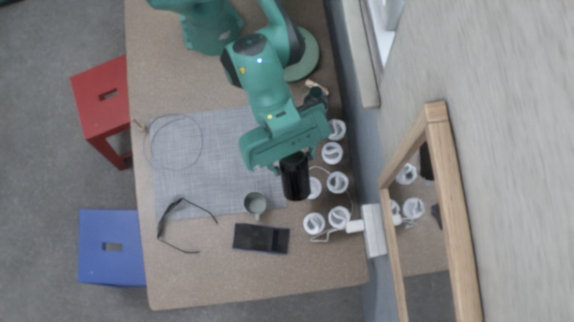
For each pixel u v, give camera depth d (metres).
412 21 0.708
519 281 0.452
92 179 2.427
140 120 1.686
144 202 1.639
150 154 1.664
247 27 1.720
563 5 0.304
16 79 2.541
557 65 0.329
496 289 0.519
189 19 1.504
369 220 1.302
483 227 0.542
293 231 1.600
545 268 0.393
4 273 2.372
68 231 2.391
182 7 1.403
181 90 1.695
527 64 0.377
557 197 0.359
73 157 2.451
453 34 0.544
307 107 1.227
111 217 1.933
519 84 0.399
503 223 0.480
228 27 1.632
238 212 1.617
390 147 1.046
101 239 1.920
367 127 1.331
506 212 0.469
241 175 1.636
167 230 1.621
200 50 1.699
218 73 1.698
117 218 1.931
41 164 2.455
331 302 2.277
